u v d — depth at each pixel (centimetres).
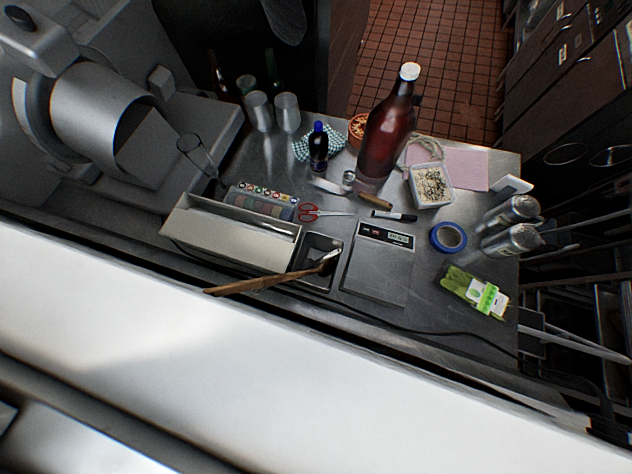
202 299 15.3
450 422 12.2
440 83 203.2
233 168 69.0
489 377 38.2
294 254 47.4
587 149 109.9
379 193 63.3
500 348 45.3
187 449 12.1
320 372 13.4
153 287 15.7
